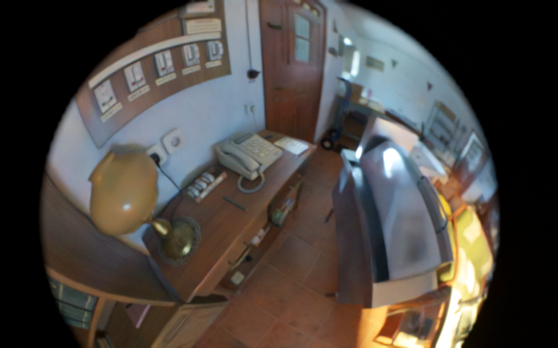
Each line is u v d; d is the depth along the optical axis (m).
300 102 0.998
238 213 0.500
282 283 1.083
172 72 0.216
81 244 0.124
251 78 0.490
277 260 1.181
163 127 0.353
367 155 0.653
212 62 0.288
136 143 0.295
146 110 0.255
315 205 1.439
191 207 0.521
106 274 0.172
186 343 0.598
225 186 0.566
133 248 0.446
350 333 0.808
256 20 0.190
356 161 0.769
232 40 0.255
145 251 0.517
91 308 0.092
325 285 1.052
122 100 0.148
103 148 0.188
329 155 1.866
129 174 0.167
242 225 0.476
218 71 0.340
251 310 0.977
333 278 1.075
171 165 0.475
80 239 0.127
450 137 0.995
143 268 0.390
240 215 0.495
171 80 0.238
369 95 1.633
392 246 0.420
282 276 1.111
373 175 0.594
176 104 0.335
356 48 1.114
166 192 0.516
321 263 1.148
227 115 0.562
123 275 0.242
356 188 0.657
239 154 0.544
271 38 0.341
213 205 0.521
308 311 0.954
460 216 0.529
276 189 0.547
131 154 0.183
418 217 0.350
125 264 0.292
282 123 0.997
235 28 0.198
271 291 1.053
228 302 1.008
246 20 0.172
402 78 1.051
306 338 0.836
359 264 0.566
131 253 0.383
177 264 0.408
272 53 0.441
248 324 0.916
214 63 0.298
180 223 0.456
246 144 0.602
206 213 0.504
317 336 0.836
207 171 0.577
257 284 1.084
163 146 0.388
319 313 0.938
